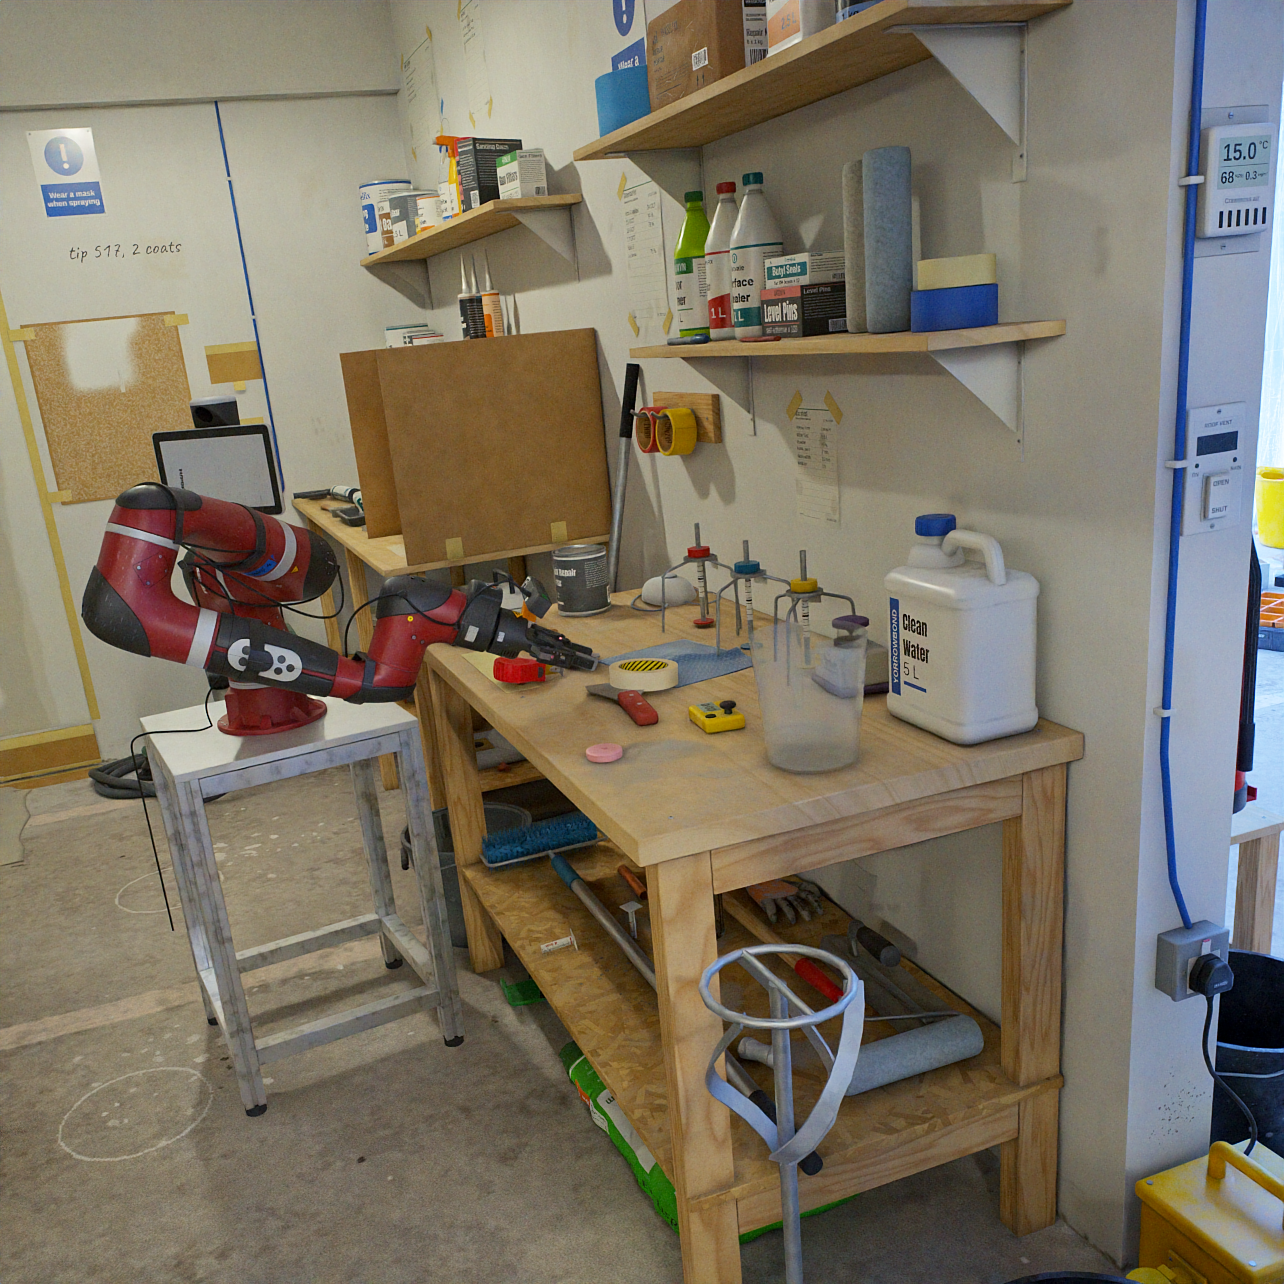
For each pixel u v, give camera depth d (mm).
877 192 1615
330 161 4333
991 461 1705
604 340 2964
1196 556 1485
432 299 4448
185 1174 2226
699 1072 1587
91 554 4408
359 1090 2423
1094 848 1663
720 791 1561
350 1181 2162
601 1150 2174
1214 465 1442
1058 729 1652
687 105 1863
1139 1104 1710
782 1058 978
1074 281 1493
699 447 2582
